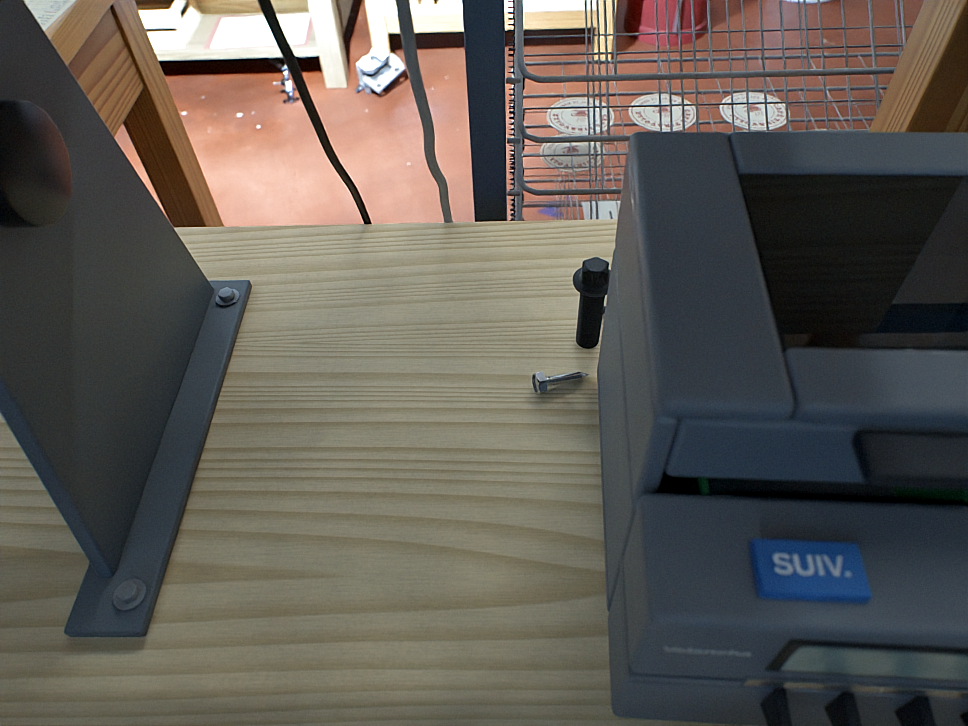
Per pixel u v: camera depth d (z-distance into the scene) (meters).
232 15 2.496
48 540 0.417
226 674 0.366
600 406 0.436
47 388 0.337
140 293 0.424
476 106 0.574
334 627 0.379
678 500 0.269
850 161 0.312
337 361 0.494
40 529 0.421
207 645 0.375
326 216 2.005
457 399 0.470
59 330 0.347
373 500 0.425
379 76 2.364
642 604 0.257
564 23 2.368
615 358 0.363
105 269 0.387
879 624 0.238
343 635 0.376
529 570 0.395
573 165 0.956
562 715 0.348
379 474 0.436
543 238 0.566
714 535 0.259
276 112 2.347
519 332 0.505
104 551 0.383
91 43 0.957
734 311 0.260
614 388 0.364
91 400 0.373
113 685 0.365
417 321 0.515
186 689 0.362
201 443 0.448
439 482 0.432
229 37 2.394
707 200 0.299
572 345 0.495
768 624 0.240
